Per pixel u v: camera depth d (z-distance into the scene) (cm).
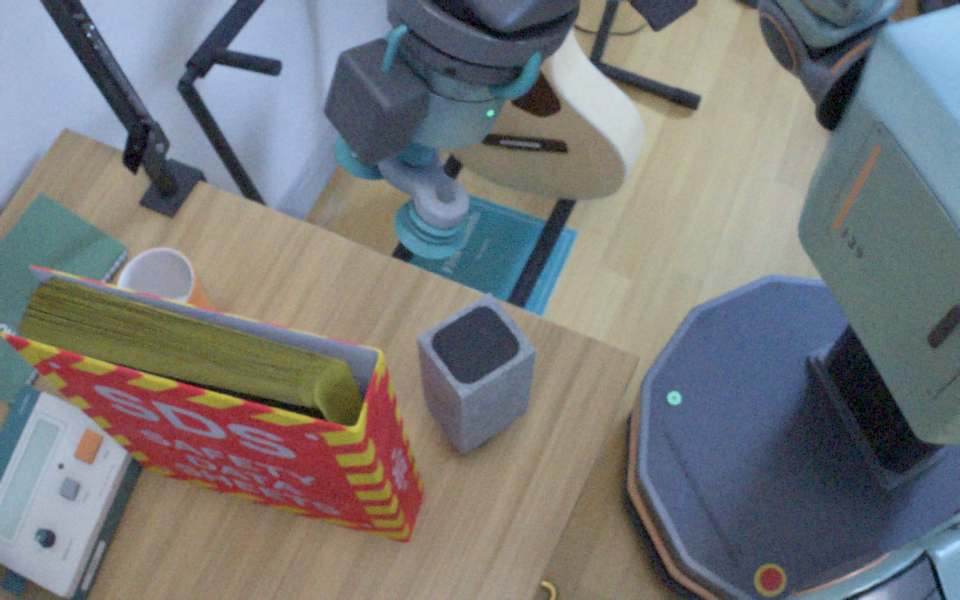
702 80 196.1
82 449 79.8
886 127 70.8
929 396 78.1
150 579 79.7
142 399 60.0
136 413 64.2
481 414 71.7
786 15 79.1
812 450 132.8
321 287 92.4
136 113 87.1
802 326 141.8
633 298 173.4
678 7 36.4
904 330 78.8
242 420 57.5
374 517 73.9
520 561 79.9
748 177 184.7
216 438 63.9
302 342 57.3
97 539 78.1
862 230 79.9
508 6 29.1
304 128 170.9
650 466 132.9
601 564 151.8
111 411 66.1
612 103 150.7
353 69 32.7
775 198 182.3
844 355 129.5
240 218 96.3
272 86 153.2
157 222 96.5
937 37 70.8
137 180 99.1
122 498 81.3
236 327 58.1
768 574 124.0
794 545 126.6
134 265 83.8
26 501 78.3
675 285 174.3
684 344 141.1
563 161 160.6
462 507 82.3
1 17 88.2
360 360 57.5
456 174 175.4
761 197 182.5
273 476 70.0
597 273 175.9
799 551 126.2
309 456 61.1
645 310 172.2
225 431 61.3
